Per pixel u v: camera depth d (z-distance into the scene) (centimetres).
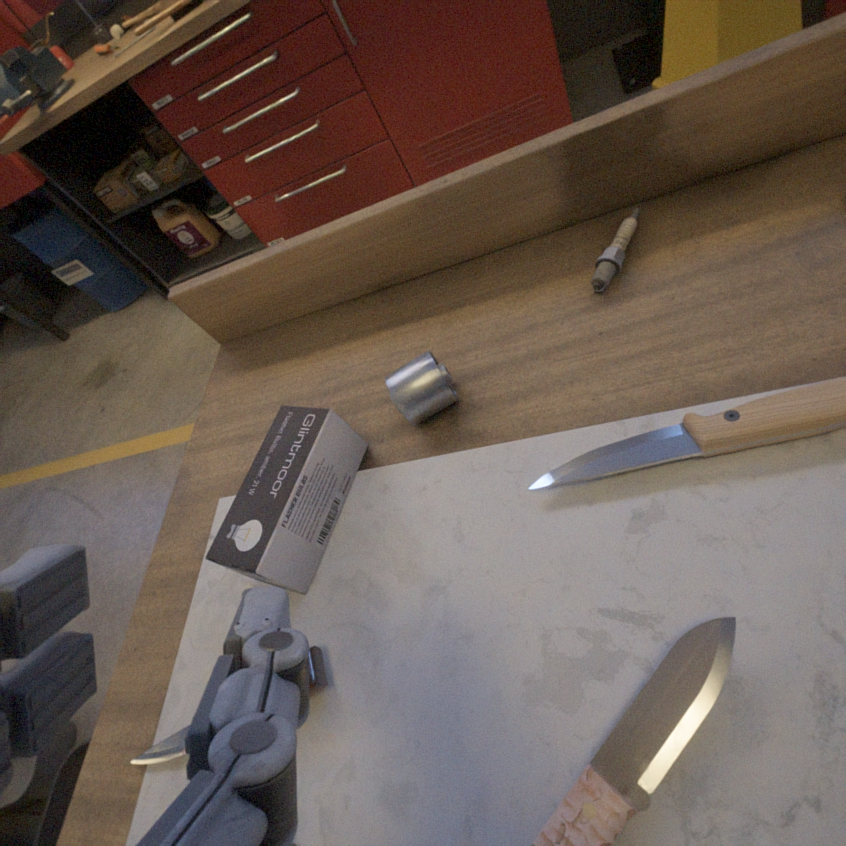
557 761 26.6
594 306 41.1
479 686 30.0
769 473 29.3
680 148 40.7
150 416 223.9
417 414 39.9
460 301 48.0
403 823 28.0
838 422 27.8
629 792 23.4
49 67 190.7
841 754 22.4
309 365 52.6
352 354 50.6
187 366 232.2
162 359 245.2
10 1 218.5
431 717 30.2
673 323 37.2
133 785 36.5
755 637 25.7
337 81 177.8
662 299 38.7
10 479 247.8
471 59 170.8
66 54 221.3
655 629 27.7
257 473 38.7
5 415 287.9
